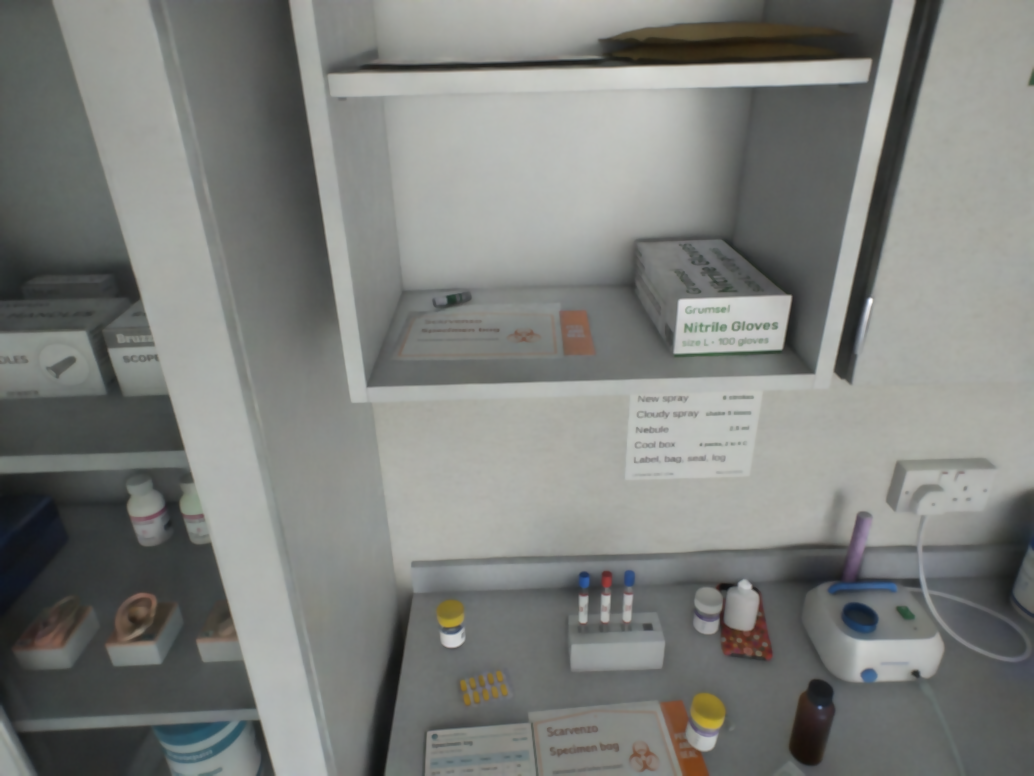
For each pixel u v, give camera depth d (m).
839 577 1.238
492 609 1.194
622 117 0.877
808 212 0.717
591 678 1.062
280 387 0.645
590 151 0.895
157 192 0.484
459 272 0.964
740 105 0.874
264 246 0.614
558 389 0.711
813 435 1.124
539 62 0.648
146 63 0.447
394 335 0.827
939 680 1.051
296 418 0.690
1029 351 0.704
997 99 0.594
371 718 1.006
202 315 0.526
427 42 0.833
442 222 0.932
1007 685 1.043
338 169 0.615
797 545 1.228
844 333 0.725
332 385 0.834
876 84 0.586
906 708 1.009
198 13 0.498
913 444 1.136
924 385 1.086
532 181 0.910
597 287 0.971
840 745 0.959
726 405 1.091
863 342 0.693
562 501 1.172
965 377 0.716
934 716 0.997
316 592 0.743
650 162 0.903
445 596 1.224
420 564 1.211
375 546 1.066
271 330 0.625
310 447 0.735
